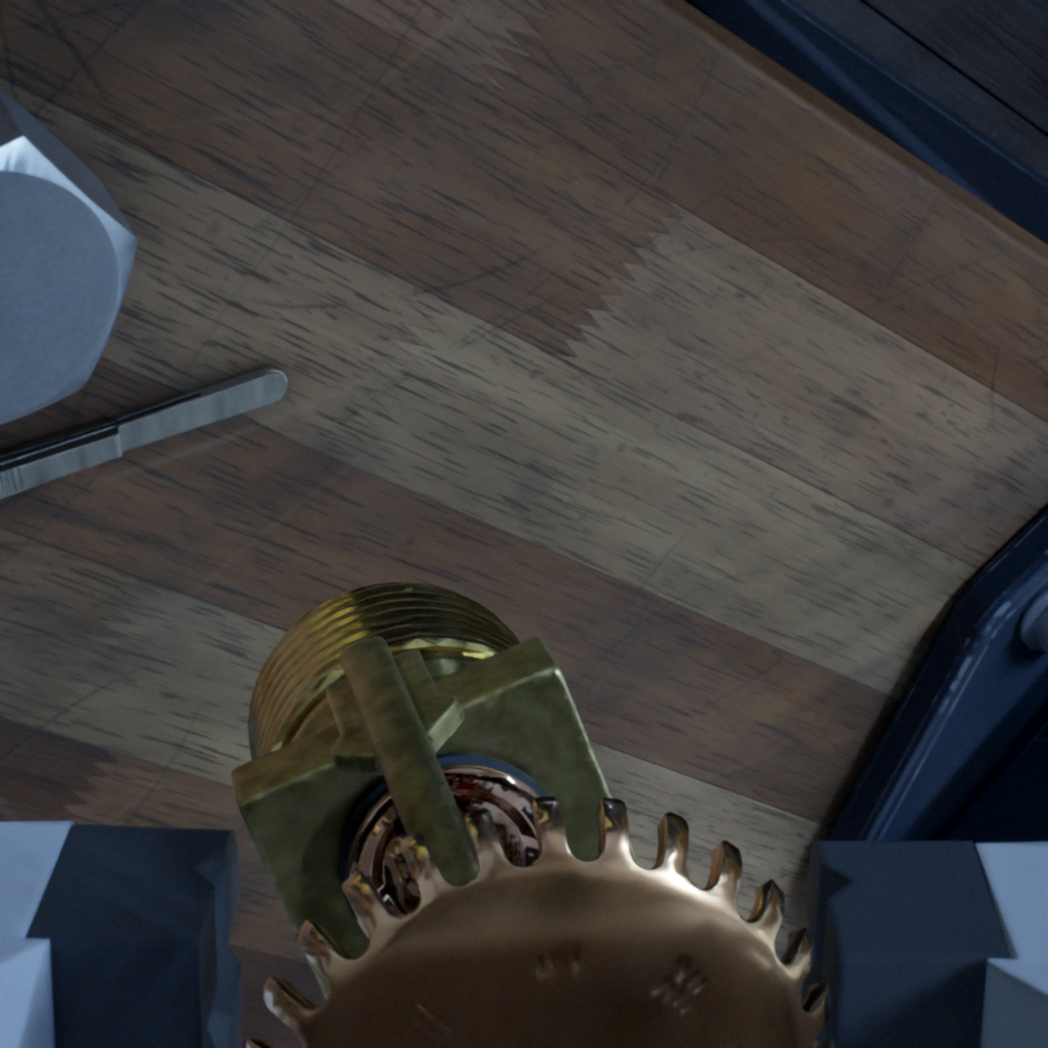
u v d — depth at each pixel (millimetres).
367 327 538
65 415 517
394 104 509
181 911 146
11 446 514
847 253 588
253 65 489
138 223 498
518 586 603
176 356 521
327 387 543
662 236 560
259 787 160
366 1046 130
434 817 139
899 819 697
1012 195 1254
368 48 498
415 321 543
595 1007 131
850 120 585
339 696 162
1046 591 666
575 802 164
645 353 578
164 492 540
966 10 1710
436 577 589
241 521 554
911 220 591
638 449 594
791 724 679
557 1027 130
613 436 588
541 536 597
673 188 553
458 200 530
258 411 538
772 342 594
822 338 600
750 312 585
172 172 495
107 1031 145
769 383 601
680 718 657
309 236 518
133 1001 144
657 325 575
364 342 540
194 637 567
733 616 643
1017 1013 141
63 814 580
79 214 457
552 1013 130
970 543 668
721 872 133
